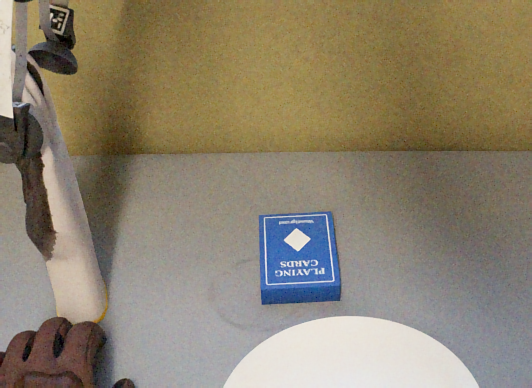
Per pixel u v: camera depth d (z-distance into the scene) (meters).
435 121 0.865
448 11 0.783
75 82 0.855
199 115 0.875
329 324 0.672
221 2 0.791
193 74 0.844
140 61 0.836
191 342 0.689
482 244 0.756
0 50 0.490
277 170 0.851
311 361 0.656
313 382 0.644
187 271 0.751
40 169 0.596
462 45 0.806
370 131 0.878
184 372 0.666
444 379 0.630
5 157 0.558
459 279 0.725
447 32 0.798
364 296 0.717
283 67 0.834
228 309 0.715
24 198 0.662
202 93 0.858
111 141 0.901
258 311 0.711
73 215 0.640
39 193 0.606
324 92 0.850
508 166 0.838
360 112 0.863
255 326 0.699
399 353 0.654
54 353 0.610
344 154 0.865
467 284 0.720
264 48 0.821
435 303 0.706
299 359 0.657
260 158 0.867
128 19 0.806
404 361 0.649
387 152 0.864
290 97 0.856
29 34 0.820
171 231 0.791
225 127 0.884
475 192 0.811
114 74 0.847
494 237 0.762
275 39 0.814
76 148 0.909
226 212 0.807
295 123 0.876
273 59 0.829
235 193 0.828
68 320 0.697
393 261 0.747
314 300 0.713
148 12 0.801
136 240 0.784
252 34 0.812
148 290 0.736
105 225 0.802
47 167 0.597
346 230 0.780
